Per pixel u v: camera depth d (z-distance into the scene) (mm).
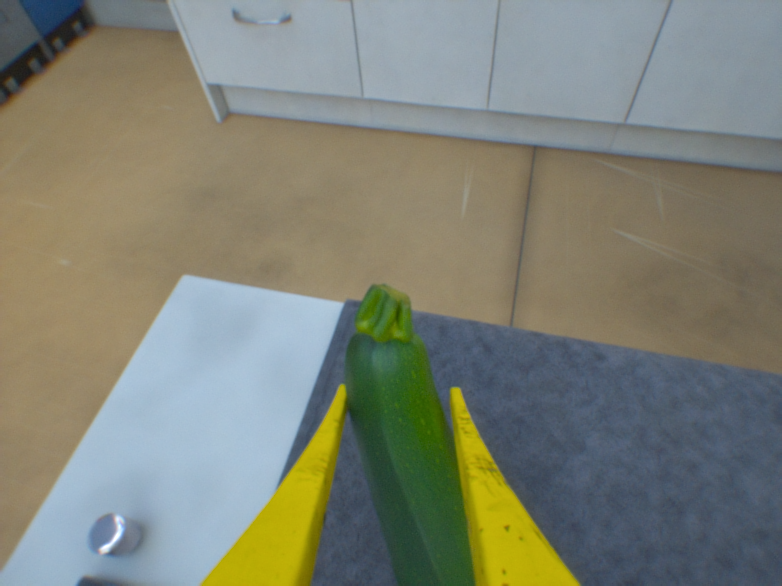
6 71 1895
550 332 1185
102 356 1217
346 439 304
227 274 1345
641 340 1160
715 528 264
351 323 350
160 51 2053
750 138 1395
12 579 273
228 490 294
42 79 1978
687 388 309
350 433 306
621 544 263
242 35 1447
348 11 1313
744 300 1206
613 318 1198
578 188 1458
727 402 302
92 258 1407
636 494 276
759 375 312
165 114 1792
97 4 2142
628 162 1510
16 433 1113
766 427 293
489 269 1305
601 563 258
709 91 1256
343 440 303
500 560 114
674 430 296
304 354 344
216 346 352
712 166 1480
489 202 1446
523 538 121
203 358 347
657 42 1192
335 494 285
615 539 264
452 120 1584
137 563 274
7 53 1847
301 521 125
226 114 1766
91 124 1782
